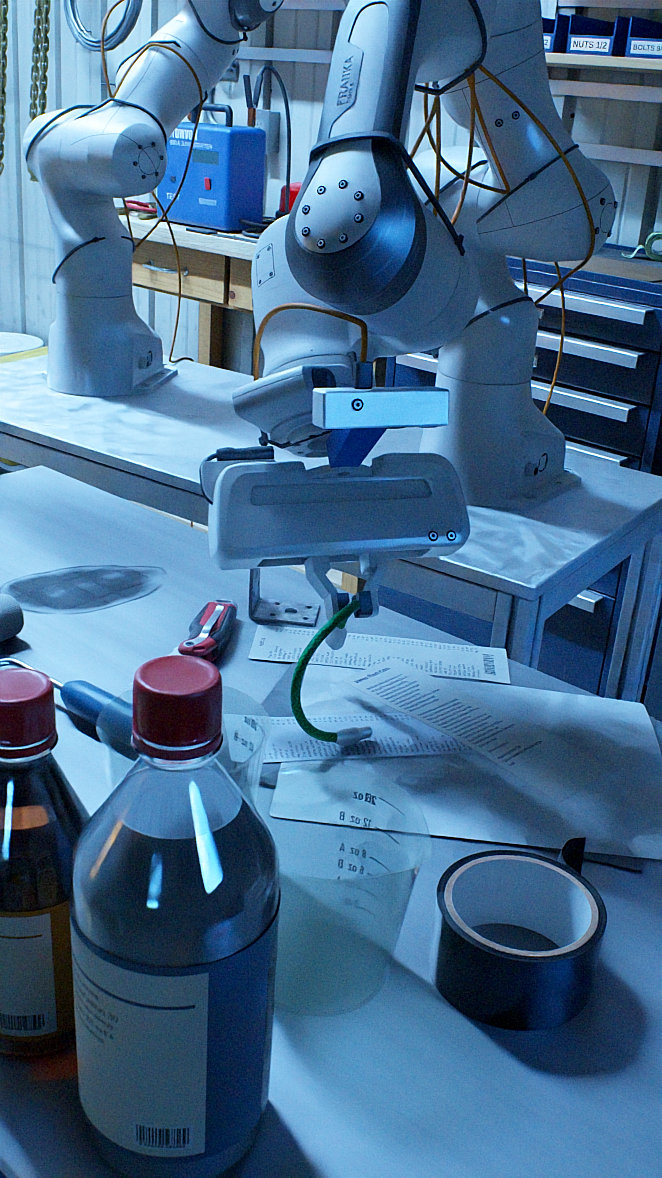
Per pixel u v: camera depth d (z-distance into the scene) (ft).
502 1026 1.937
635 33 7.006
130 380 5.424
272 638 3.228
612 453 6.817
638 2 7.446
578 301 6.569
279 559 2.810
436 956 2.006
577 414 6.904
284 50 9.491
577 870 2.260
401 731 2.789
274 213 10.085
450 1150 1.704
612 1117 1.777
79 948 1.485
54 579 3.506
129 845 1.416
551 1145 1.722
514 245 3.955
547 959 1.882
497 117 3.692
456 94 3.705
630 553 4.429
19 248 12.712
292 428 2.822
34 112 11.071
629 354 6.452
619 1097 1.815
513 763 2.688
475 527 4.104
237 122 10.075
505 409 4.224
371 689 2.987
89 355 5.326
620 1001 2.015
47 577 3.516
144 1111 1.529
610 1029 1.952
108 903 1.416
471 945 1.907
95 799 2.476
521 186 3.773
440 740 2.758
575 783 2.635
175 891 1.400
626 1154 1.713
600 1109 1.791
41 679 1.662
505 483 4.291
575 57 7.151
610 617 7.144
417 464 2.845
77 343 5.314
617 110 7.773
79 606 3.344
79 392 5.366
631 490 4.615
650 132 7.665
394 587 3.979
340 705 2.902
